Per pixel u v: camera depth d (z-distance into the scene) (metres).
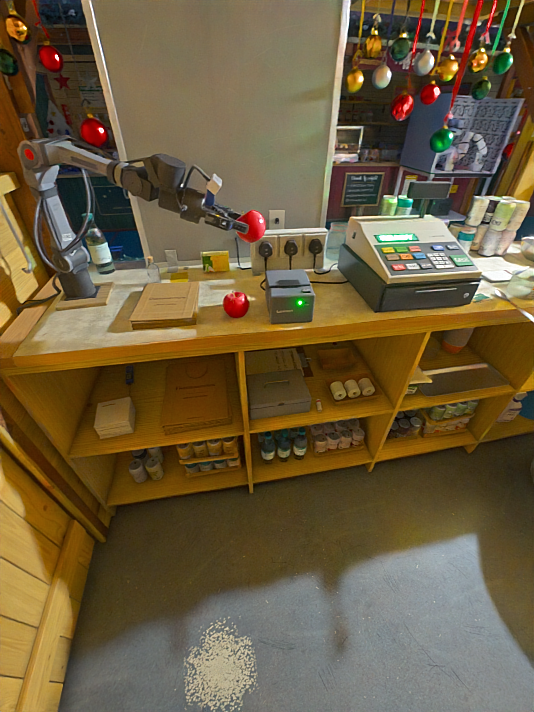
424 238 0.988
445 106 3.617
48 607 0.926
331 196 4.890
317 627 1.104
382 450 1.567
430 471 1.603
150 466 1.357
